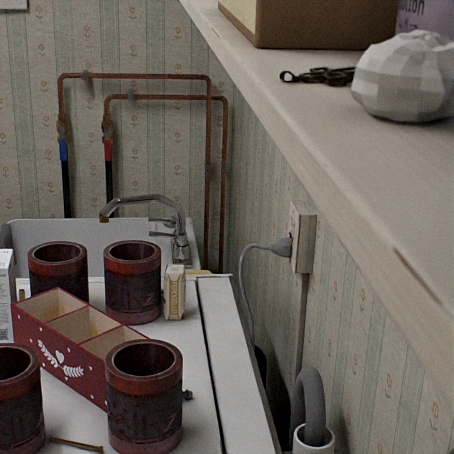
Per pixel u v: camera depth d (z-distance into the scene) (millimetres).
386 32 476
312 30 471
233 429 1079
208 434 1060
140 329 1339
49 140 2132
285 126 289
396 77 271
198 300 1528
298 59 434
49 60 2045
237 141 2202
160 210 2258
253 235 1940
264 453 1030
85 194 2209
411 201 195
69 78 2071
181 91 2124
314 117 288
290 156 280
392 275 167
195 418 1094
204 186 2245
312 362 1275
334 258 1118
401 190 204
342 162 229
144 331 1333
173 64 2091
